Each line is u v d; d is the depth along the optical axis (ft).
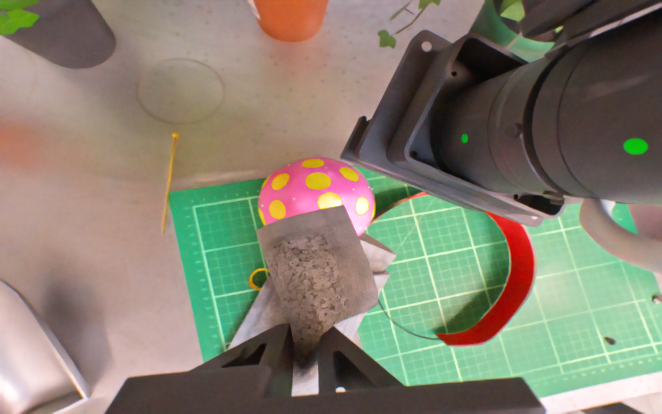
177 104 1.010
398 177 0.527
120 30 1.019
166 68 1.020
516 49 0.927
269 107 1.042
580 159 0.263
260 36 1.069
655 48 0.210
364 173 1.041
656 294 1.102
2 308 0.823
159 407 0.215
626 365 1.058
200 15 1.054
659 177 0.225
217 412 0.211
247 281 0.959
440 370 0.990
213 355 0.923
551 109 0.273
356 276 0.366
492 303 1.035
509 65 0.427
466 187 0.441
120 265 0.934
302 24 0.982
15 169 0.936
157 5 1.042
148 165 0.977
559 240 1.088
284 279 0.369
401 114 0.451
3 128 0.946
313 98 1.062
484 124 0.354
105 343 0.905
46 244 0.920
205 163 0.997
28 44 0.855
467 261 1.043
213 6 1.063
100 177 0.958
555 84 0.274
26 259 0.910
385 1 1.137
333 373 0.320
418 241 1.033
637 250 0.206
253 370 0.239
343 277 0.363
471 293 1.031
